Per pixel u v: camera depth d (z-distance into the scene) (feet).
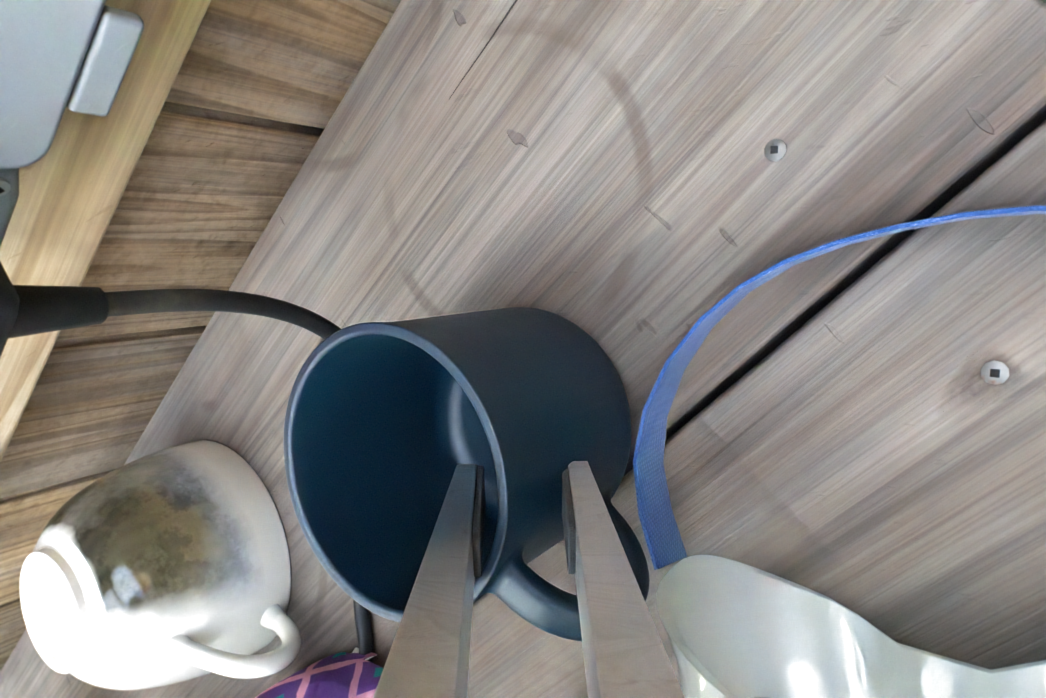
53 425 1.517
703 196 0.780
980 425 0.667
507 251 0.922
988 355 0.658
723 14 0.747
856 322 0.713
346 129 1.046
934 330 0.678
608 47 0.819
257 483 1.230
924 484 0.698
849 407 0.726
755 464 0.783
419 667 0.466
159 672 1.109
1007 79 0.627
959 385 0.672
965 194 0.653
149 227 1.245
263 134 1.239
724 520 0.809
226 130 1.182
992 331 0.654
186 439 1.350
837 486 0.740
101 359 1.444
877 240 0.695
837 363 0.727
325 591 1.187
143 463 1.203
